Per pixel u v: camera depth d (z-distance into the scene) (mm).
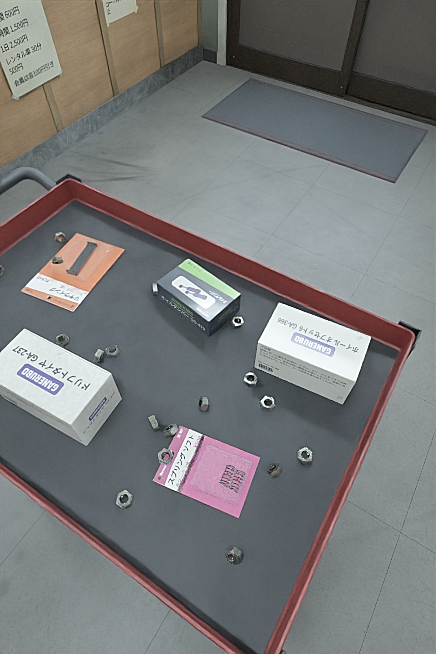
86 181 2107
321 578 1113
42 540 1158
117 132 2376
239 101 2589
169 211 1979
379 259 1810
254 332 622
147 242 732
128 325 627
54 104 2078
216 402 555
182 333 619
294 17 2474
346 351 527
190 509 477
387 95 2529
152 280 680
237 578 438
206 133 2381
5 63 1782
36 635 1034
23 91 1907
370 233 1906
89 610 1065
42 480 494
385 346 610
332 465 508
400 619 1062
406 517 1203
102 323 628
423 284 1728
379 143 2332
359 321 614
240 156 2251
